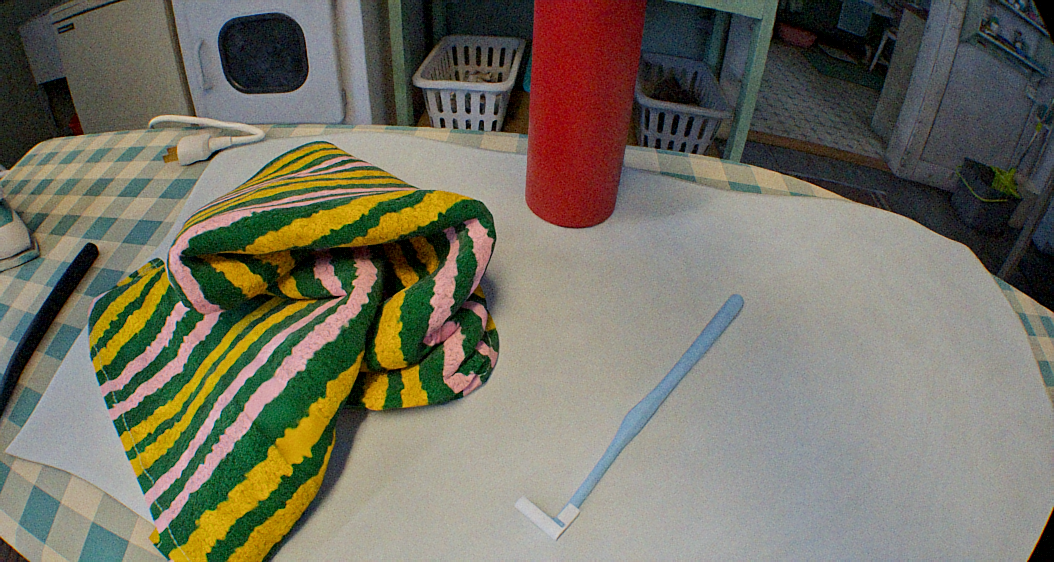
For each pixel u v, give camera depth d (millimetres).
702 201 330
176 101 1565
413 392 206
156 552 158
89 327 227
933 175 2073
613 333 250
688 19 1892
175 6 1323
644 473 197
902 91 2163
